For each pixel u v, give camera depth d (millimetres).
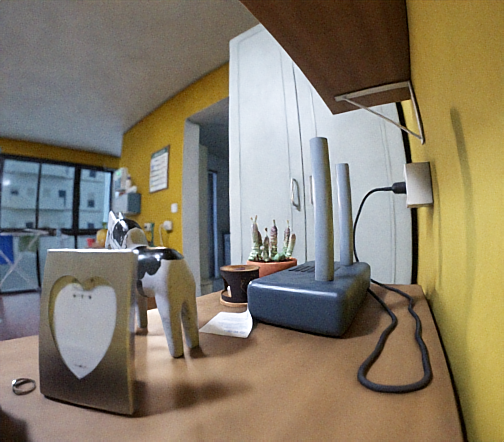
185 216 2076
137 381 165
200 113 1990
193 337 238
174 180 2134
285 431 115
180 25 1277
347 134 741
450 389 118
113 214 288
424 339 206
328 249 295
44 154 2836
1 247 2046
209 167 4183
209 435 112
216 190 4323
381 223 677
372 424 109
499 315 89
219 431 116
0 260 2020
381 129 665
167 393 154
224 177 4520
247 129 1012
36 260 2733
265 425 122
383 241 672
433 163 300
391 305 336
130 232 264
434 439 80
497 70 67
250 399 151
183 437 109
